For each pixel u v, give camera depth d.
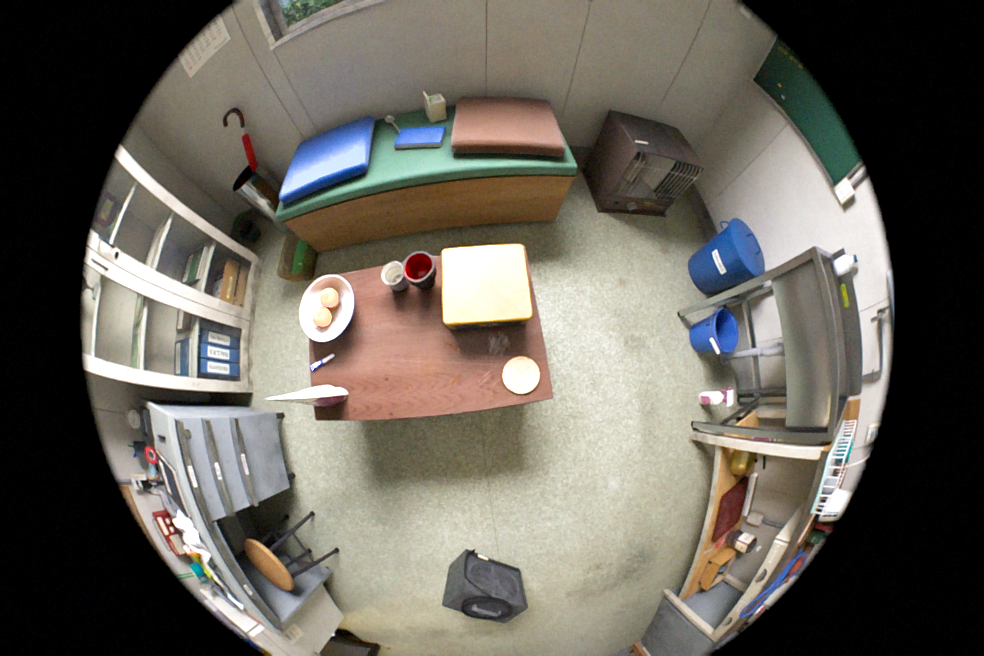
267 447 0.722
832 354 0.199
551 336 1.050
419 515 0.864
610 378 1.009
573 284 1.103
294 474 0.869
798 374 0.359
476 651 0.546
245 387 0.891
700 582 0.467
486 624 0.658
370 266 1.119
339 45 0.421
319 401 0.524
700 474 0.874
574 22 0.433
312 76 0.511
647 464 0.911
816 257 0.254
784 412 0.549
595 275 1.115
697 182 1.119
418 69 0.653
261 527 0.742
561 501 0.885
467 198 0.922
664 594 0.604
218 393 0.900
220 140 0.518
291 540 0.753
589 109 0.903
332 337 0.627
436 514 0.868
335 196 0.742
